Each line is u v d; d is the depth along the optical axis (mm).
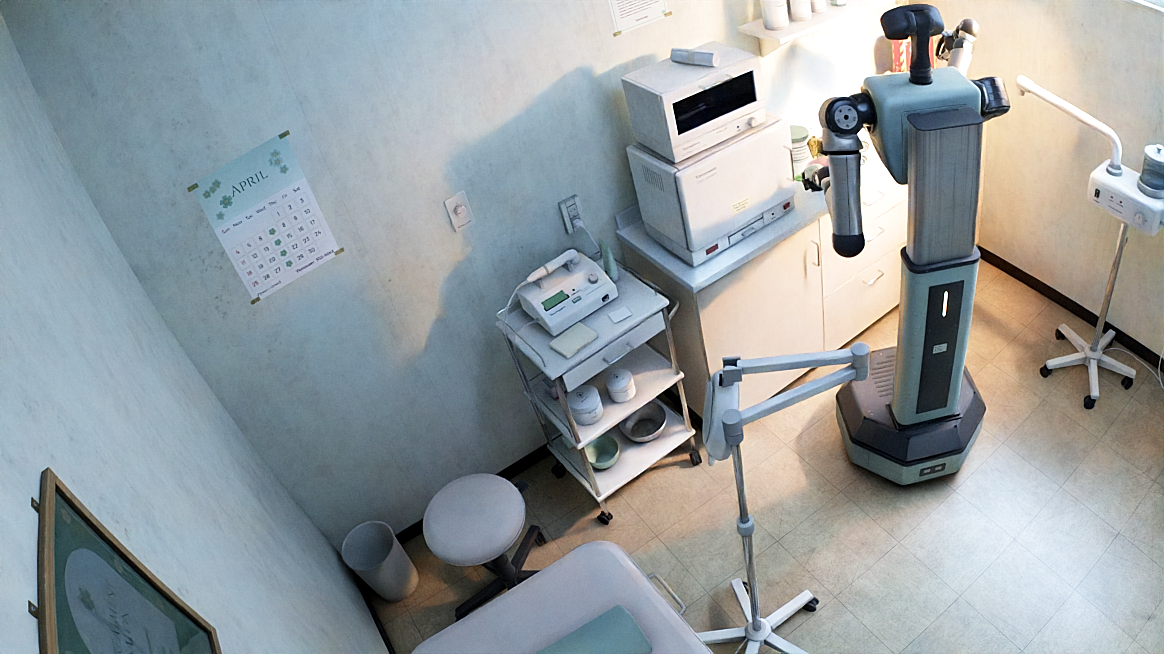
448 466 2740
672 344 2413
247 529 1655
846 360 1486
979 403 2412
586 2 2115
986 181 2999
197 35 1562
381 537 2629
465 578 2628
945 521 2346
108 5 1379
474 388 2627
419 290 2314
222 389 2083
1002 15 2427
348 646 1909
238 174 1812
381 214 2116
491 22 1994
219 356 2029
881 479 2546
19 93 1228
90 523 828
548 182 2375
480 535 2151
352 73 1855
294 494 2415
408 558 2609
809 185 2414
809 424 2812
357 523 2633
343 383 2322
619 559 1851
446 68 1997
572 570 1854
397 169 2074
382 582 2489
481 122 2143
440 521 2219
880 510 2453
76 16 1340
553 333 2268
